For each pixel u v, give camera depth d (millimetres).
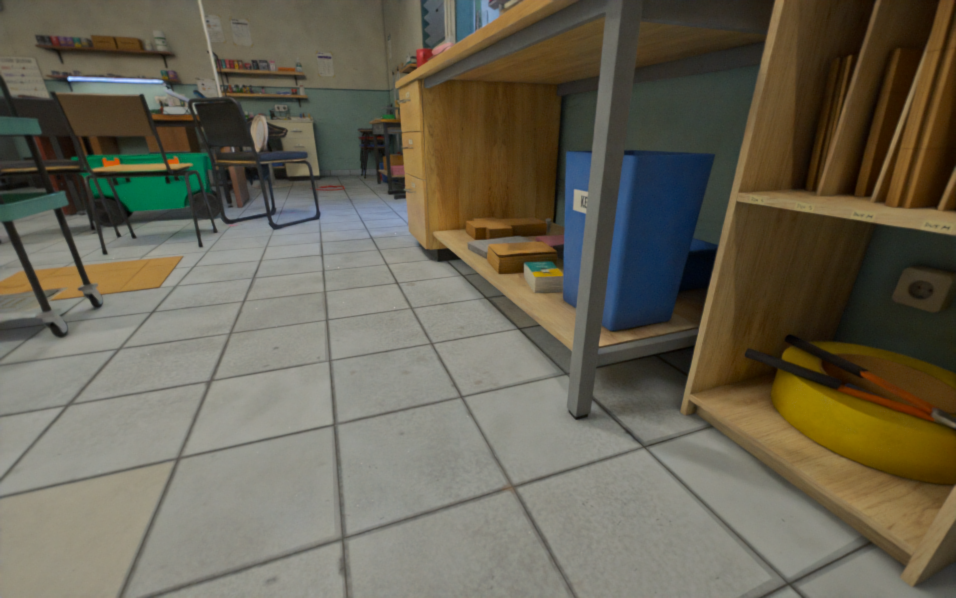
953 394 760
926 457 670
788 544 648
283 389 1046
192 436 884
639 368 1136
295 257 2171
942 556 581
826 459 736
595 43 1081
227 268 1996
